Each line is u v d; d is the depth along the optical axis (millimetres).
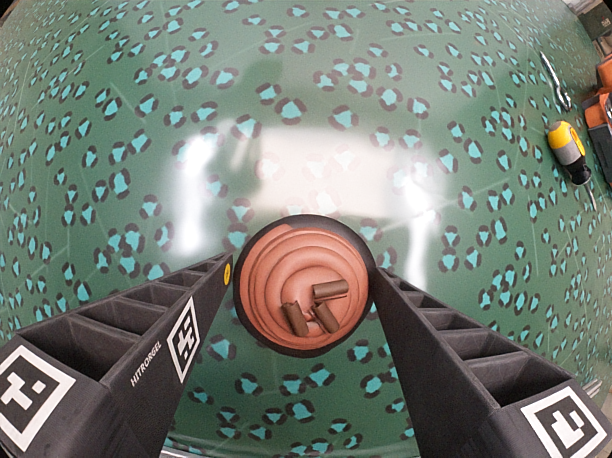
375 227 158
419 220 160
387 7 168
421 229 160
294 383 150
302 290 93
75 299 137
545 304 170
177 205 148
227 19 155
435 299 81
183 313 61
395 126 162
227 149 152
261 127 154
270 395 148
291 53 158
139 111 147
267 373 149
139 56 148
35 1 127
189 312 65
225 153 152
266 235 115
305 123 157
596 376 185
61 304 136
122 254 143
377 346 155
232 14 156
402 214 160
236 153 152
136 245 144
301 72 158
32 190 135
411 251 159
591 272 181
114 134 145
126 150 146
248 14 157
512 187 170
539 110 179
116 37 146
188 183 149
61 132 140
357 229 157
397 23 167
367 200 158
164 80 149
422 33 169
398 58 165
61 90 140
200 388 144
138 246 144
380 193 159
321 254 98
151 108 148
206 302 81
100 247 142
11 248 130
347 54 161
